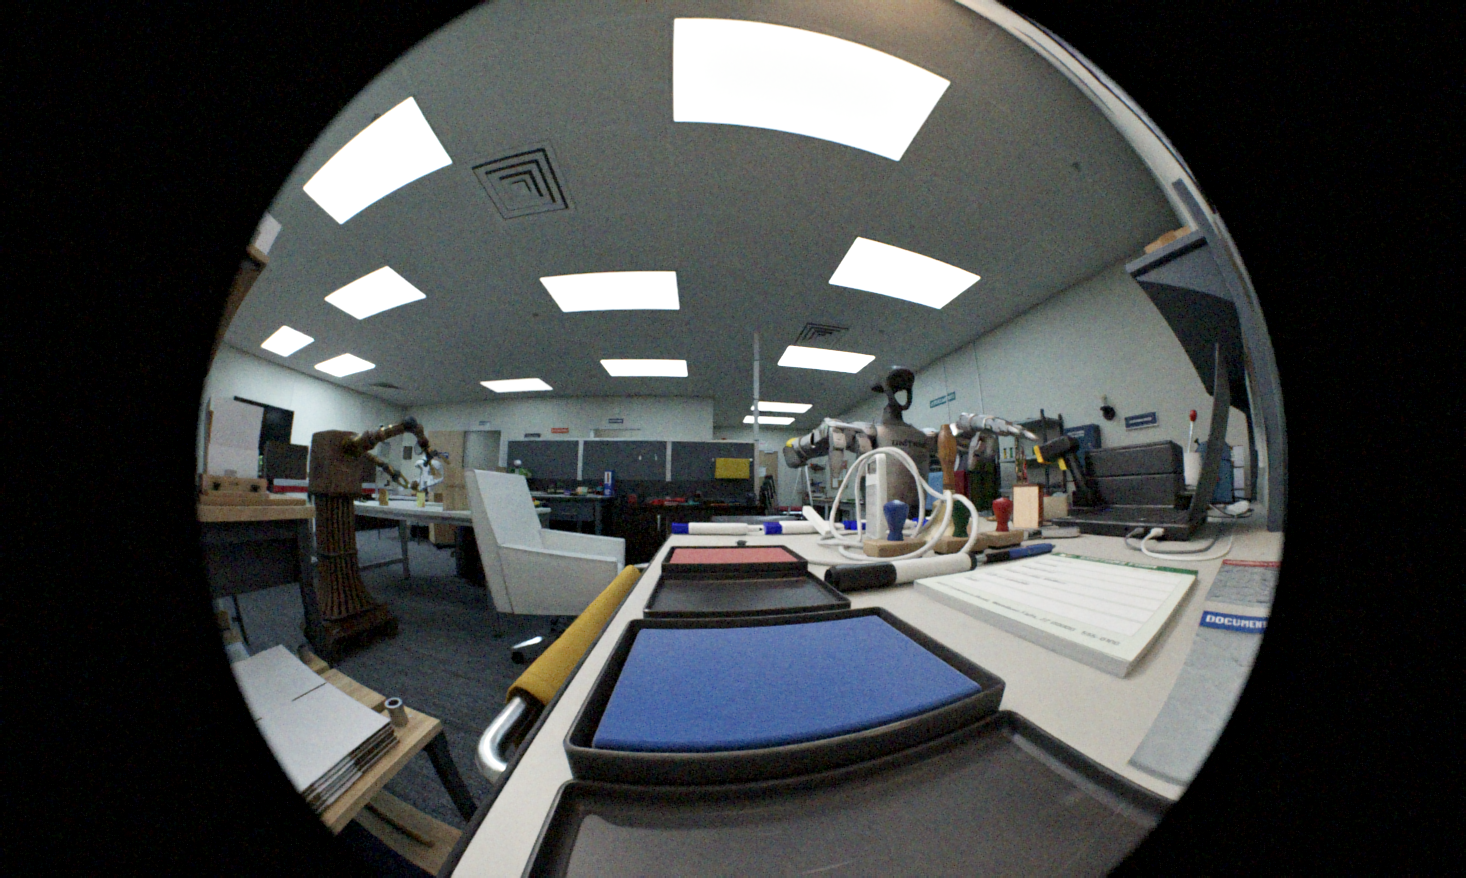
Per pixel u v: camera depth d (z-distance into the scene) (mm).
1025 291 1884
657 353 3754
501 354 3329
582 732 52
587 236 1693
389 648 959
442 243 1343
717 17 389
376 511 1343
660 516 2549
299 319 1094
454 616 1559
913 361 3728
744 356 3889
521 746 53
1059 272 1506
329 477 794
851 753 50
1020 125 582
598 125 889
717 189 1409
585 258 1918
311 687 146
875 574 193
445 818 310
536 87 567
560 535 1660
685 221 1663
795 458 881
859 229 1667
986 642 105
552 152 974
